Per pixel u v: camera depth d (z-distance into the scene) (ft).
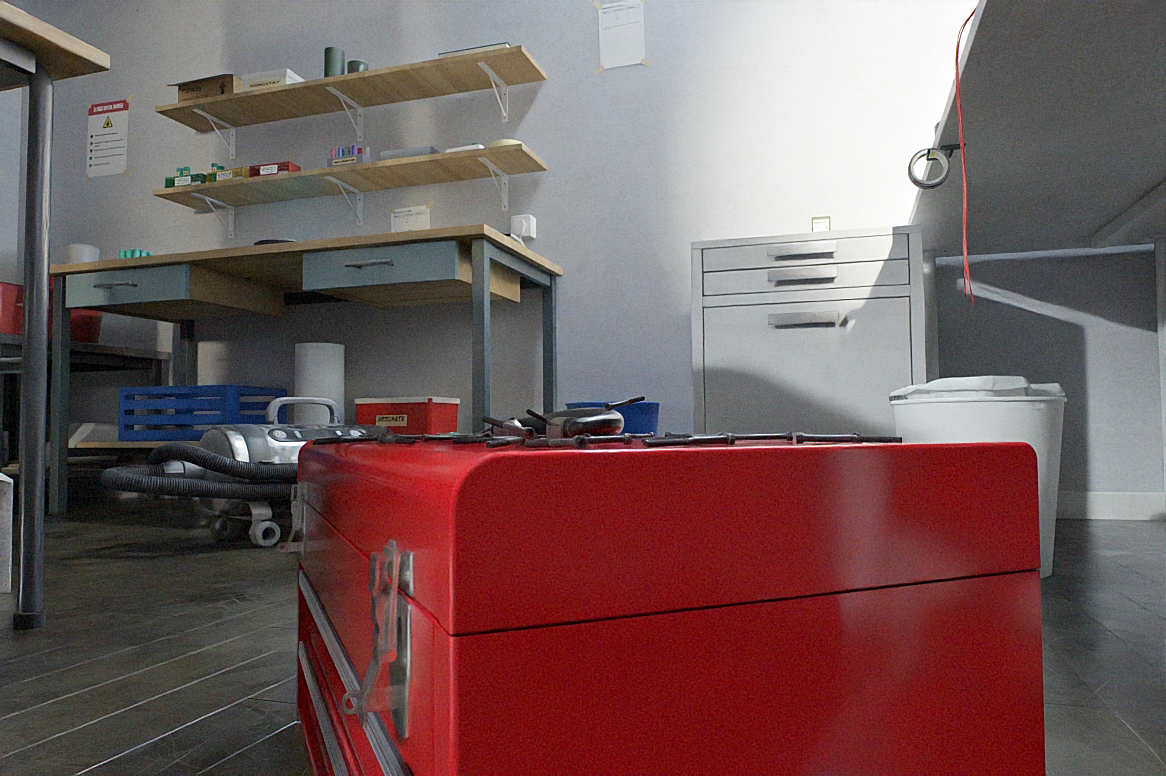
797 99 7.819
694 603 0.769
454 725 0.673
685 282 8.082
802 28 7.831
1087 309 6.989
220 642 3.074
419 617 0.785
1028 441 4.146
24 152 10.944
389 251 6.929
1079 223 6.141
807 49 7.809
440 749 0.703
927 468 0.895
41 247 3.381
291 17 9.679
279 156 9.646
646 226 8.228
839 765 0.829
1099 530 6.121
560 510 0.718
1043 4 2.940
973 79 3.580
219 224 9.877
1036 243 6.807
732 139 7.996
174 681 2.591
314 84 8.653
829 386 5.818
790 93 7.842
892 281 5.716
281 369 9.511
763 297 5.983
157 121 10.247
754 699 0.791
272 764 1.937
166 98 10.218
